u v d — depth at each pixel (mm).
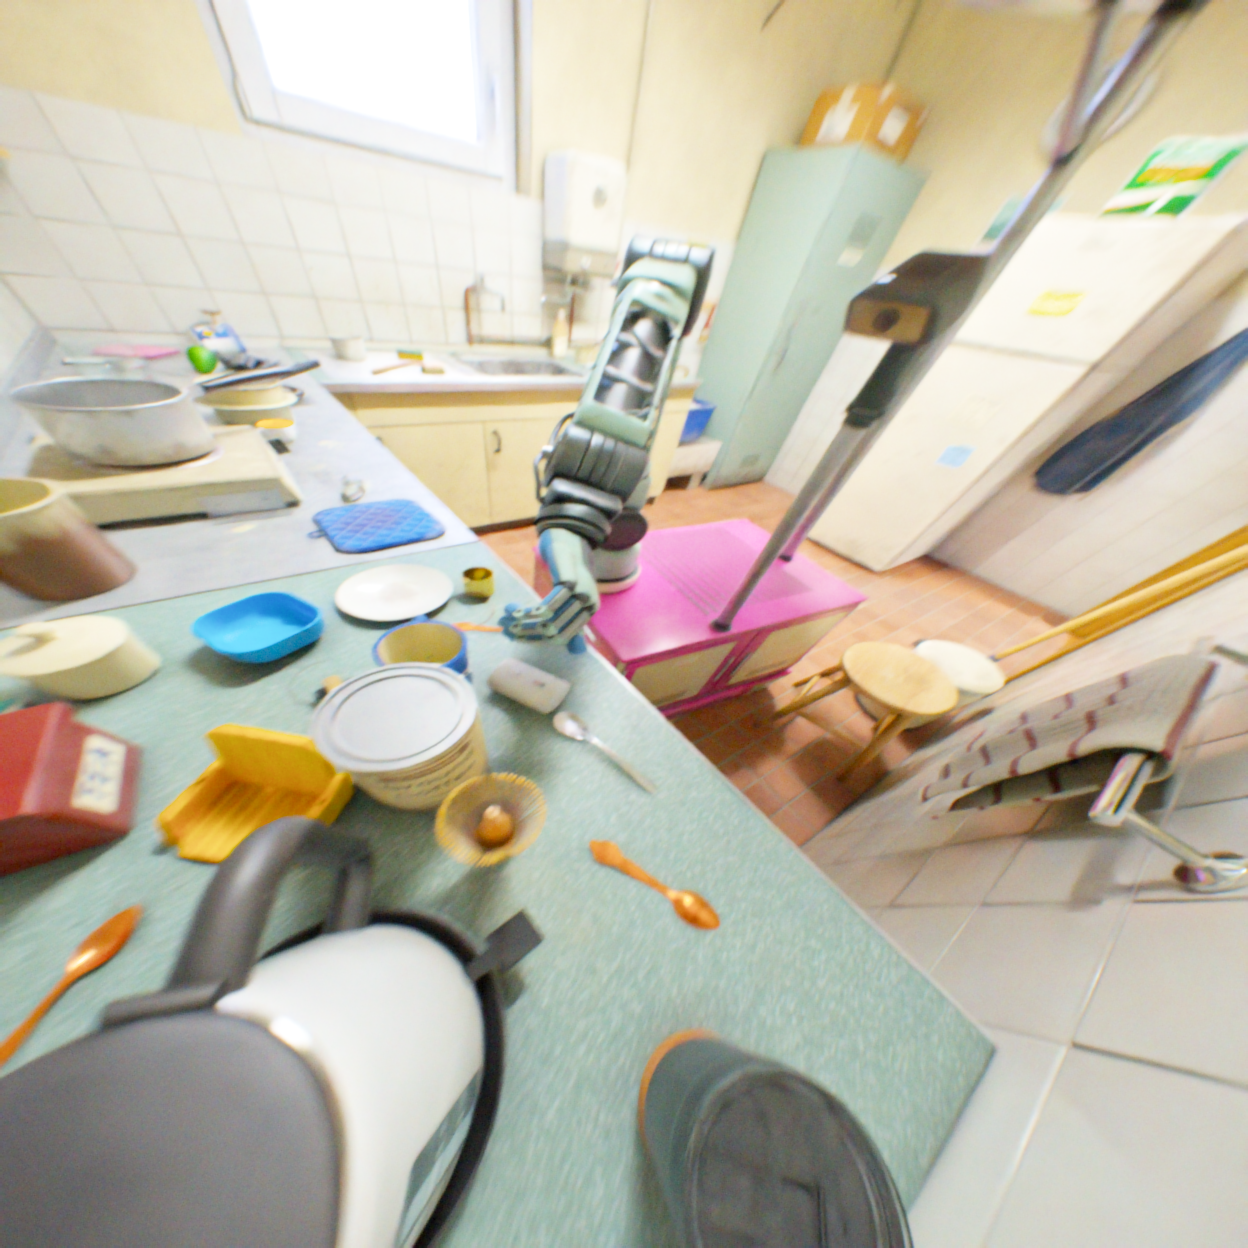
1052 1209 197
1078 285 1376
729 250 2168
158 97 1097
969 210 1887
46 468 593
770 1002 286
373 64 1287
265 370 725
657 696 1105
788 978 297
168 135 1145
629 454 371
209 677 434
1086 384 1547
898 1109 255
